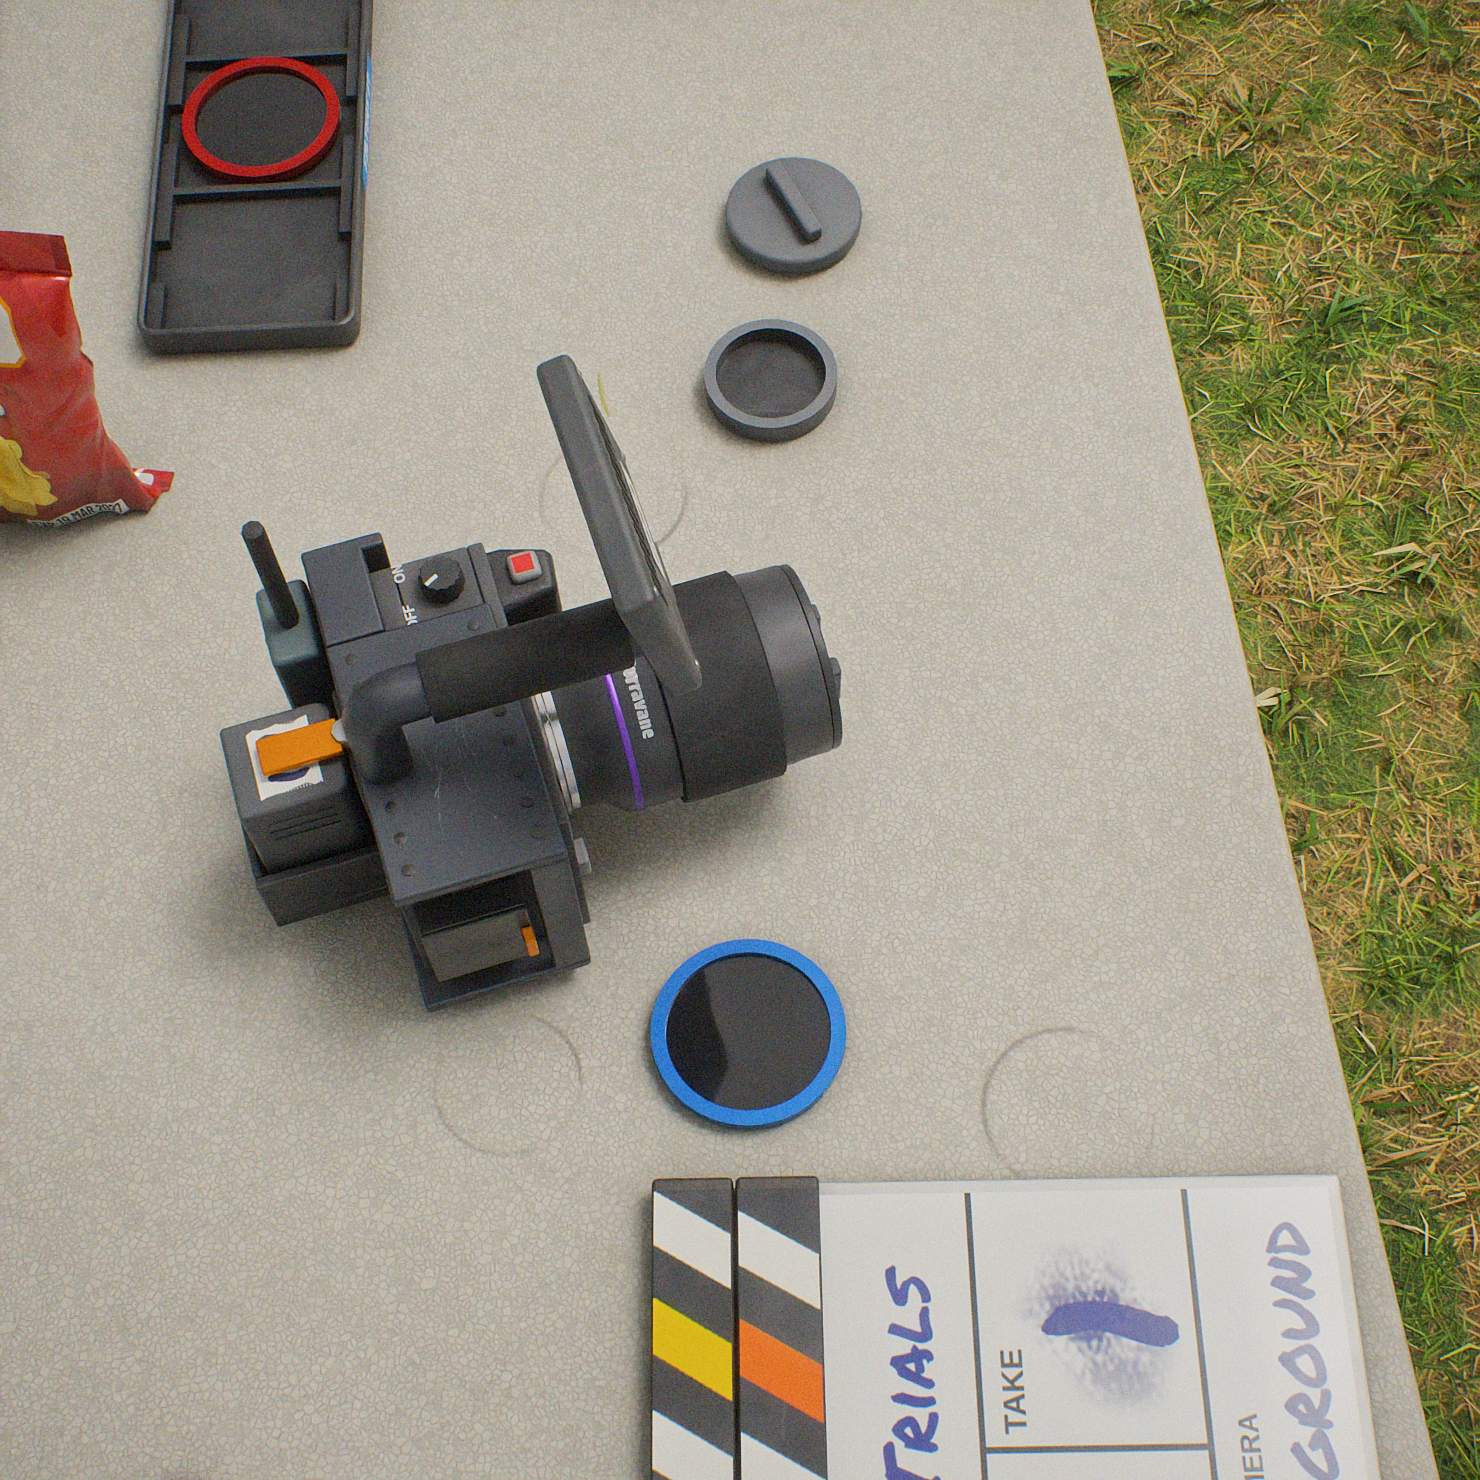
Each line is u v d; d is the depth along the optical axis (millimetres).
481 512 917
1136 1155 786
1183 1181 776
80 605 900
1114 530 906
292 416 941
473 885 750
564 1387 752
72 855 848
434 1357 758
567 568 903
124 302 971
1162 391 938
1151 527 907
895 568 900
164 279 968
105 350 959
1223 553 1763
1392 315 1868
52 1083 806
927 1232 769
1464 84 1985
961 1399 743
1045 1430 738
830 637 886
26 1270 774
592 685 763
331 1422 748
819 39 1035
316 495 922
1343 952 1604
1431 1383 1463
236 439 936
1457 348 1851
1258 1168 782
